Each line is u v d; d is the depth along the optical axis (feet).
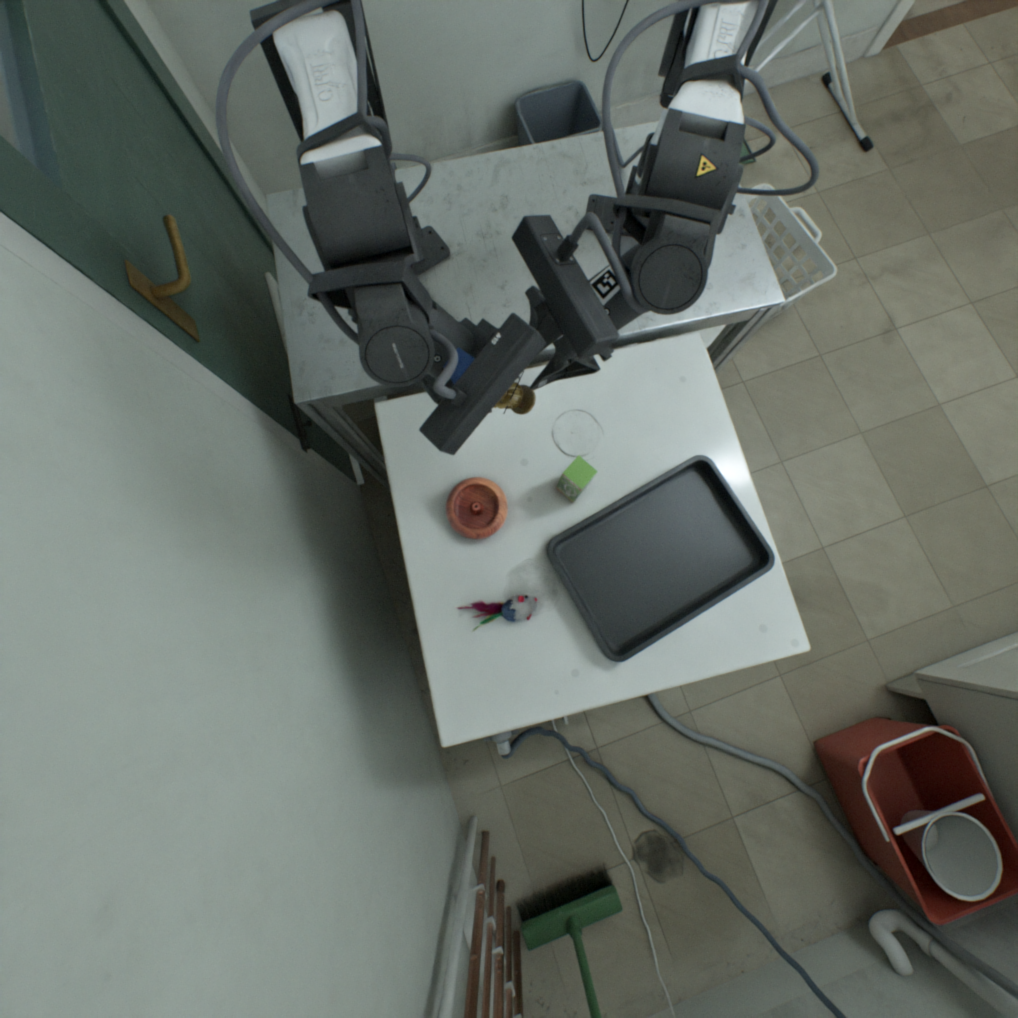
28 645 1.255
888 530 5.613
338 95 1.400
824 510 5.661
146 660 1.618
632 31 1.503
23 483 1.395
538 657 2.661
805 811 4.999
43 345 1.645
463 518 2.780
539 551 2.782
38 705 1.229
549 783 5.047
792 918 4.801
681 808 5.001
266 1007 1.639
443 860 4.019
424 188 3.192
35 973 1.048
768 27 6.118
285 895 1.914
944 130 6.790
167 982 1.328
